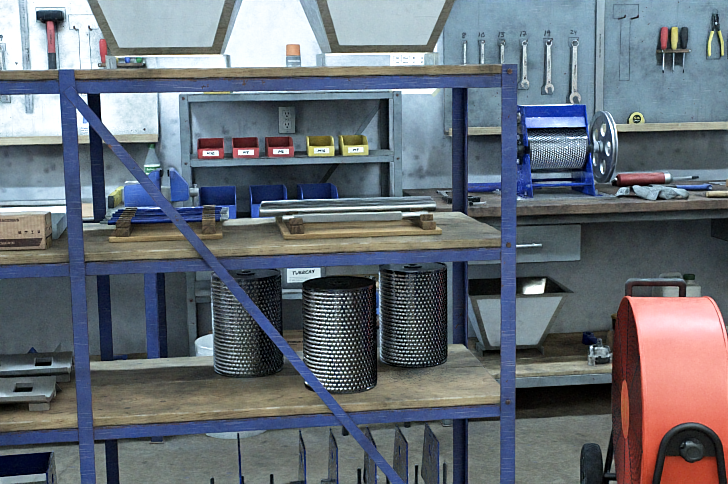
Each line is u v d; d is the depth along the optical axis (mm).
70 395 2508
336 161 4454
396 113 4457
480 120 4857
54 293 4735
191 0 2363
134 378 2643
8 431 2321
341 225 2557
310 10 2523
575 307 5078
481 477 3767
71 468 3916
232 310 2611
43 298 4732
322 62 2517
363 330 2484
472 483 3713
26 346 4752
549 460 3925
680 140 5032
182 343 4845
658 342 2869
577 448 4047
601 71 4889
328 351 2473
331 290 2448
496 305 4473
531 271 5023
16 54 4542
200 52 2428
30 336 4748
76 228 2273
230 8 2379
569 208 4214
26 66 4549
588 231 5034
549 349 4710
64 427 2336
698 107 4989
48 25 4508
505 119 2367
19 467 2586
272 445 4127
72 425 2337
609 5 4863
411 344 2688
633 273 5094
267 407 2395
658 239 5087
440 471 3830
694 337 2872
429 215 2487
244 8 4673
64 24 4552
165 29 2394
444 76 2338
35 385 2462
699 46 4948
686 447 2738
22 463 2586
